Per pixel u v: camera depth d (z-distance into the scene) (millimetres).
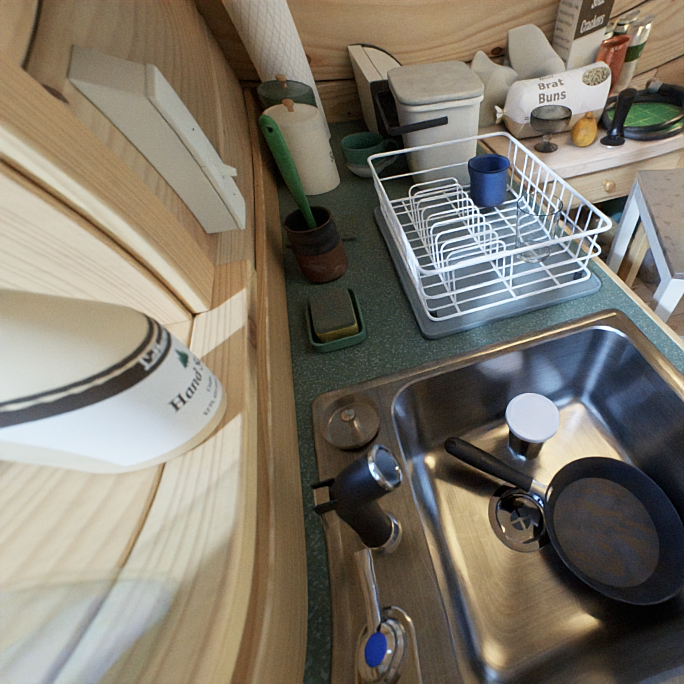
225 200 430
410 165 928
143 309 327
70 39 409
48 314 203
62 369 199
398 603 373
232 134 771
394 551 403
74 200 276
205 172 407
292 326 634
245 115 997
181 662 197
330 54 1133
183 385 238
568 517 594
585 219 1808
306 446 490
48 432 209
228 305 359
